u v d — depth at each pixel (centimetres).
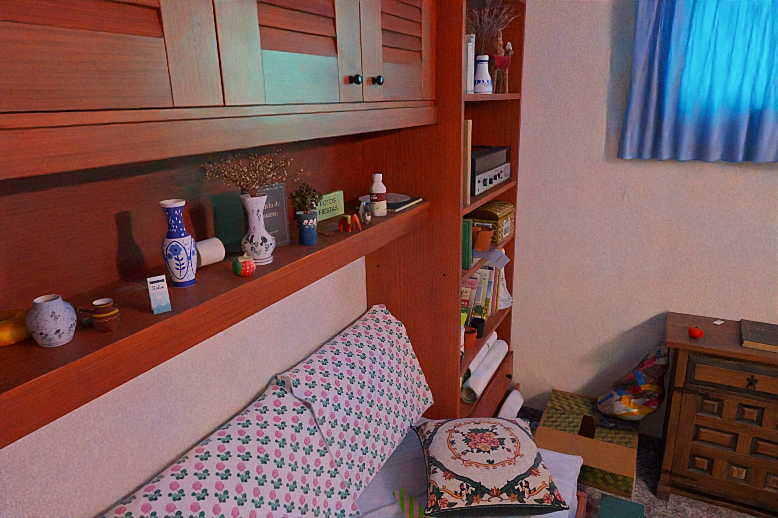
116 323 88.7
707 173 228.9
